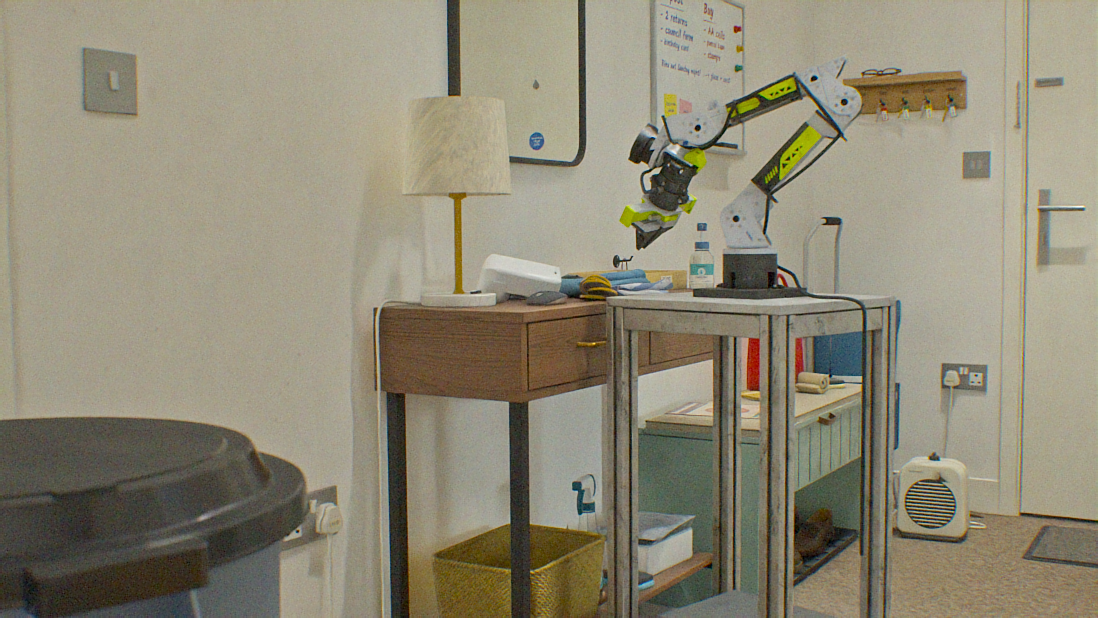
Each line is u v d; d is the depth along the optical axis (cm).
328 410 203.9
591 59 277.5
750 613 208.9
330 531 200.6
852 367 365.6
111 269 164.9
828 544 347.0
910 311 395.9
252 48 186.4
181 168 175.0
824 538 343.4
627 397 205.2
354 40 206.8
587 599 225.6
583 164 275.7
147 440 111.8
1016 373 377.3
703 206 333.2
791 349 181.3
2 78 147.6
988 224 380.8
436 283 229.0
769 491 183.0
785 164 197.5
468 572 211.6
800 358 350.6
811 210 409.8
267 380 191.3
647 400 307.0
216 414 182.2
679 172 202.0
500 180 206.0
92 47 160.9
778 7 378.5
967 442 388.5
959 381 388.0
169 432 116.4
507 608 208.4
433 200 227.5
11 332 149.8
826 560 329.5
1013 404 378.3
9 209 151.0
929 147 389.3
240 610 99.3
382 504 209.8
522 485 197.5
